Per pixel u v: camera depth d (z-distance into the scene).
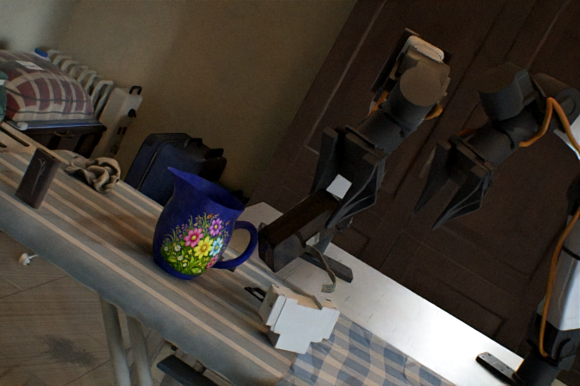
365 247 2.926
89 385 2.662
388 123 1.197
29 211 1.140
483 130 1.276
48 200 1.211
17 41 3.574
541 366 1.560
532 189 2.766
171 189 3.220
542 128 1.264
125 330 3.124
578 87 2.705
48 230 1.114
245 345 1.095
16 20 3.490
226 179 3.718
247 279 1.329
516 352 2.817
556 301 1.517
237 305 1.208
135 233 1.266
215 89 3.699
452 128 2.817
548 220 2.760
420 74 1.157
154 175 3.232
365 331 1.371
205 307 1.143
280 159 2.979
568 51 2.705
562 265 1.502
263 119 3.653
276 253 1.150
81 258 1.092
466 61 2.795
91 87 3.667
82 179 1.369
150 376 1.319
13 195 1.163
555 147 2.737
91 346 2.891
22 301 2.935
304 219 1.156
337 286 1.602
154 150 3.223
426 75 1.158
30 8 3.531
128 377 1.254
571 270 1.487
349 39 2.884
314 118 2.936
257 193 3.011
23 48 3.640
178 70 3.738
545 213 2.761
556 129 1.323
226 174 3.716
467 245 2.833
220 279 1.269
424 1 2.810
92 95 3.632
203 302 1.155
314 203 1.171
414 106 1.144
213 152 3.327
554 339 1.521
